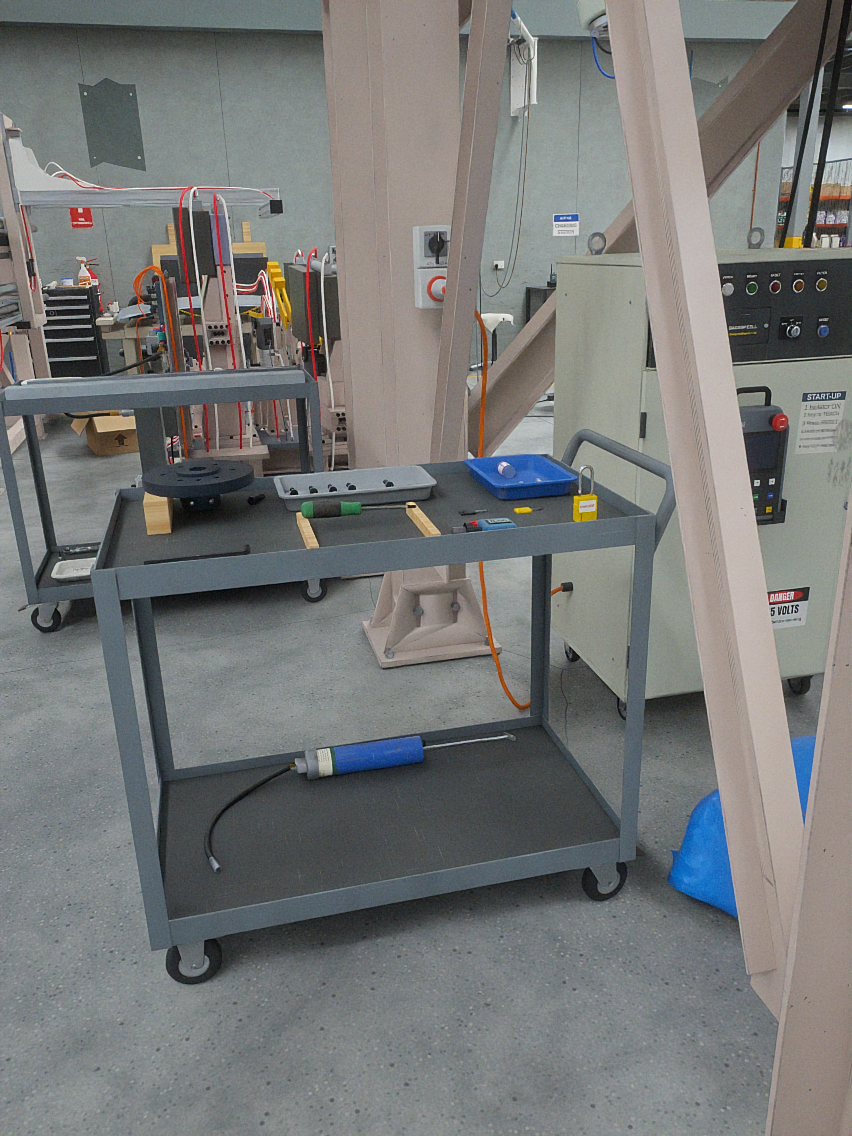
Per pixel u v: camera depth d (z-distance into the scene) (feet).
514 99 30.495
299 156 29.537
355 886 5.357
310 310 12.211
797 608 7.909
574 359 8.140
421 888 5.471
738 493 3.650
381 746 6.632
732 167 8.956
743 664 3.581
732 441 3.668
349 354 11.261
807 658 8.119
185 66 27.974
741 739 3.881
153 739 6.413
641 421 6.950
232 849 5.850
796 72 8.959
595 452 7.906
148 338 16.341
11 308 18.456
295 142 29.376
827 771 2.890
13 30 26.674
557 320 8.431
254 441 13.201
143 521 5.443
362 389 11.422
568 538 4.933
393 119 7.926
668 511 5.093
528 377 9.324
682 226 3.717
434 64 7.862
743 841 3.838
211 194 19.352
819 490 7.566
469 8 10.597
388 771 6.660
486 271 32.172
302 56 28.634
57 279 29.040
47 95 27.381
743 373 7.047
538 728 7.188
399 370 8.654
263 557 4.559
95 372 27.332
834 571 7.875
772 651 3.612
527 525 5.159
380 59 8.325
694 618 3.898
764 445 7.065
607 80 31.046
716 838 5.814
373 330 11.216
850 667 2.772
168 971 5.384
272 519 5.411
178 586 4.504
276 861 5.724
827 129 8.822
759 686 3.585
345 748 6.600
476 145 6.195
